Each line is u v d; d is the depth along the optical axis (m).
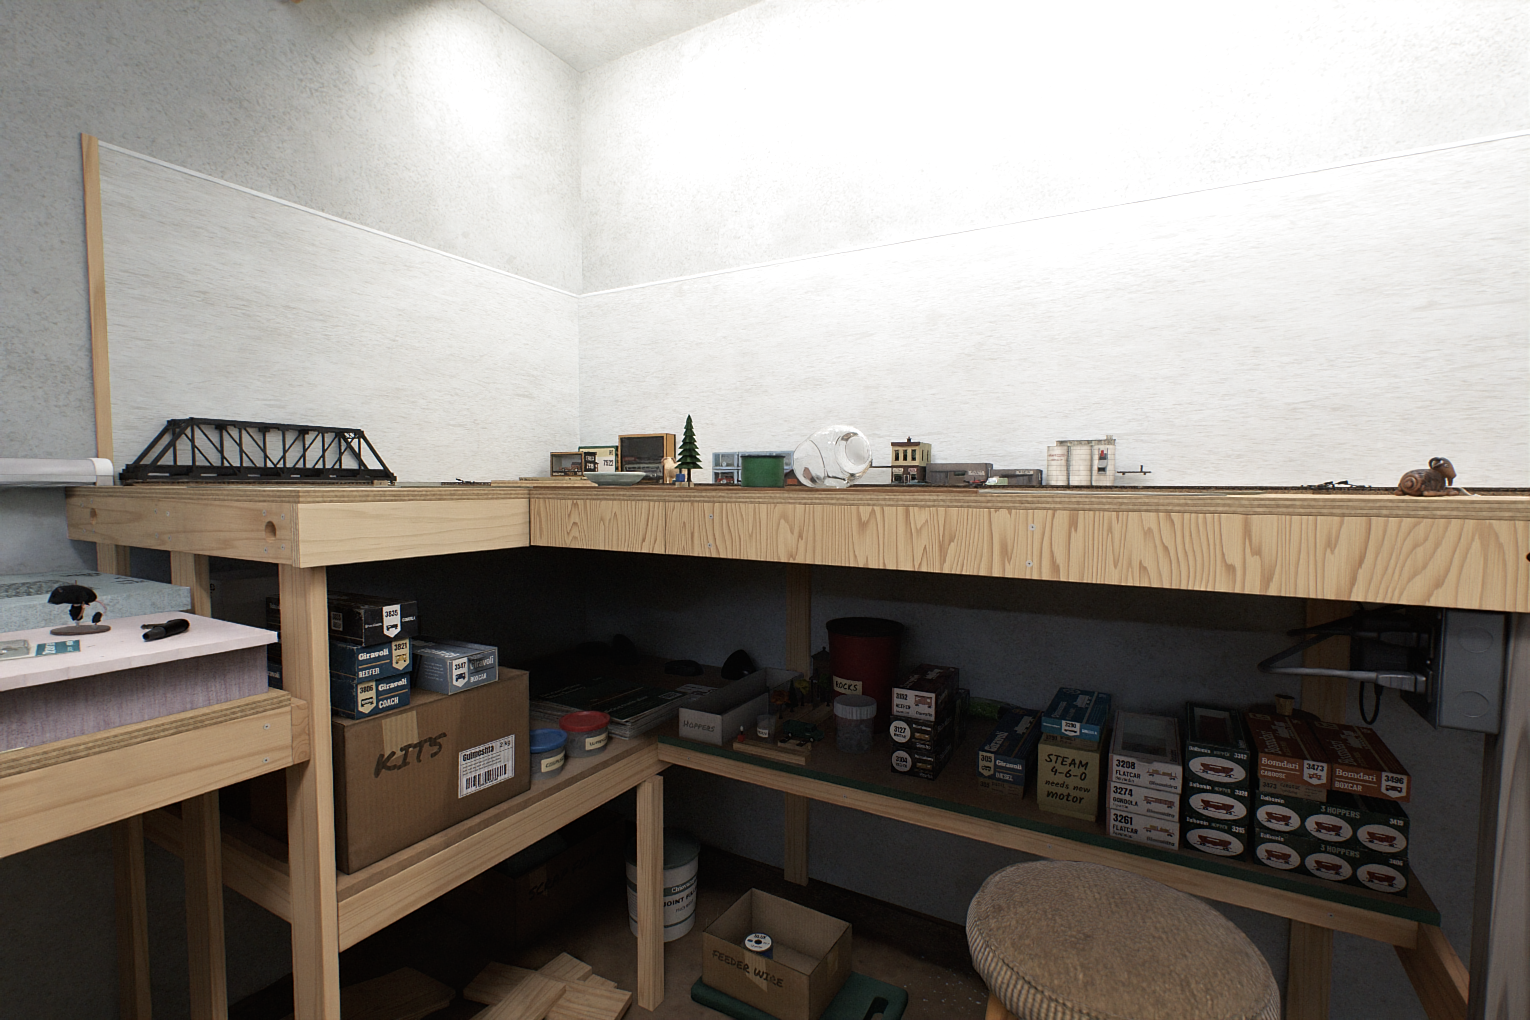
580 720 1.340
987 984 0.776
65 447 1.161
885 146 1.667
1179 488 0.960
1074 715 1.113
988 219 1.559
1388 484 1.227
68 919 1.184
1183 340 1.368
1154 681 1.441
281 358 1.436
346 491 0.849
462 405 1.807
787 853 1.873
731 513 0.909
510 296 1.926
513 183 1.927
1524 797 0.566
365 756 0.922
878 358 1.678
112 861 1.232
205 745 0.759
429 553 0.947
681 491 0.947
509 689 1.120
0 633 0.799
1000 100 1.534
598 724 1.303
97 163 1.179
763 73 1.819
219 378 1.343
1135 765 1.008
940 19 1.590
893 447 1.560
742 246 1.875
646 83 2.006
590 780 1.260
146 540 1.013
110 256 1.200
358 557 0.864
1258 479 1.319
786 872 1.877
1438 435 1.191
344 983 1.484
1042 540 0.722
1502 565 0.553
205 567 0.996
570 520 1.052
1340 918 0.887
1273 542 0.626
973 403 1.573
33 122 1.116
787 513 0.868
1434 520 0.572
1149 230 1.387
